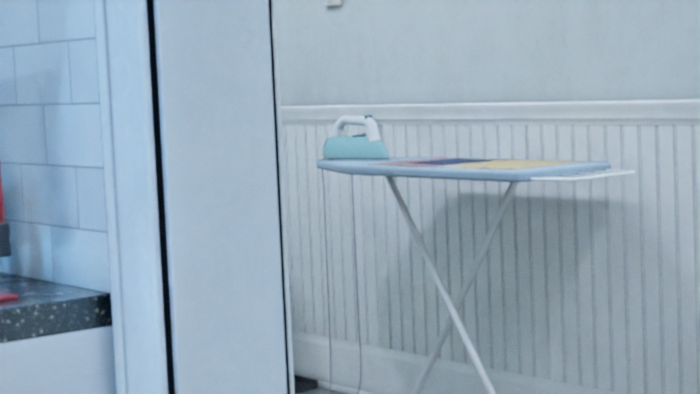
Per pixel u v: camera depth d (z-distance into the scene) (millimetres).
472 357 4302
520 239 4519
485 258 4653
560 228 4380
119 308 1669
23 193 1869
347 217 5207
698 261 3978
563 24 4304
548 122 4377
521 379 4565
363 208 5132
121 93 1631
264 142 1672
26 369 1643
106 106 1651
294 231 5473
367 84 5058
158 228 1598
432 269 4415
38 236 1845
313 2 5263
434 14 4751
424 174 4173
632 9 4091
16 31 1844
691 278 4002
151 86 1585
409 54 4867
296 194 5442
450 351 4827
